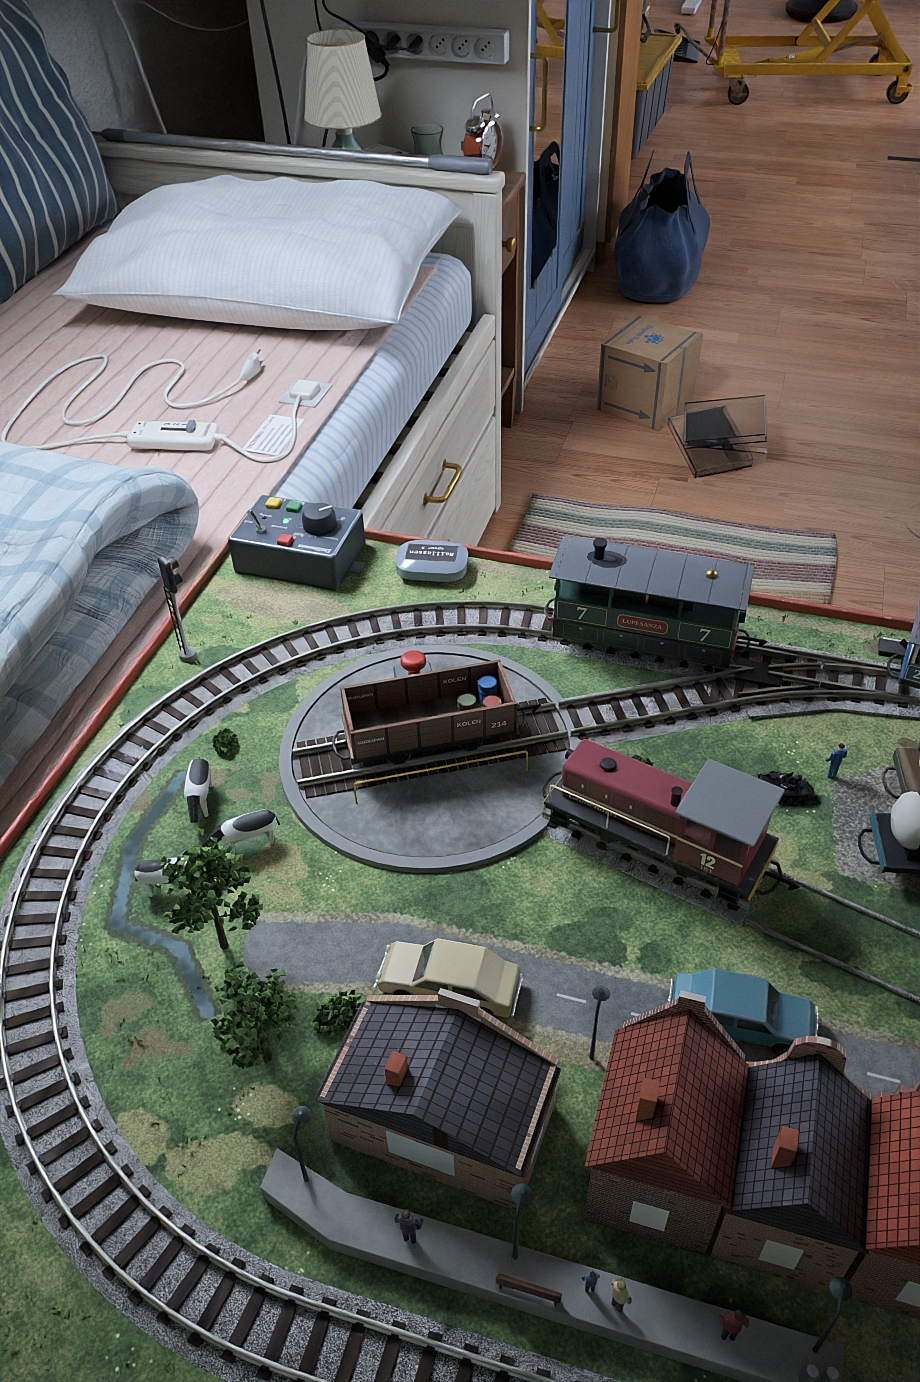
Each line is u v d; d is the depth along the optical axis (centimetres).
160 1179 68.4
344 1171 68.6
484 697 90.2
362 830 87.2
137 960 79.6
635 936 80.3
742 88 444.9
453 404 202.0
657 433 274.1
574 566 96.7
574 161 304.5
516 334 261.5
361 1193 67.6
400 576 109.5
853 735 94.1
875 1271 59.7
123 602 127.6
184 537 136.1
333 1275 64.3
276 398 169.0
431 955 75.7
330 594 108.8
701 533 243.2
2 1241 66.0
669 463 264.5
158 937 81.0
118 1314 63.1
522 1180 64.6
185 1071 73.5
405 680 91.0
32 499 128.1
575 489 257.5
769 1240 60.9
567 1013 76.0
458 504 217.1
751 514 249.2
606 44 297.7
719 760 92.3
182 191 191.1
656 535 243.1
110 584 127.3
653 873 83.8
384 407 176.0
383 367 178.9
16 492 129.0
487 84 231.5
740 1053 64.5
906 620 102.9
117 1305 63.3
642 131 391.6
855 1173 59.8
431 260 205.2
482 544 243.1
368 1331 61.8
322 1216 65.0
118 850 86.8
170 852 86.5
